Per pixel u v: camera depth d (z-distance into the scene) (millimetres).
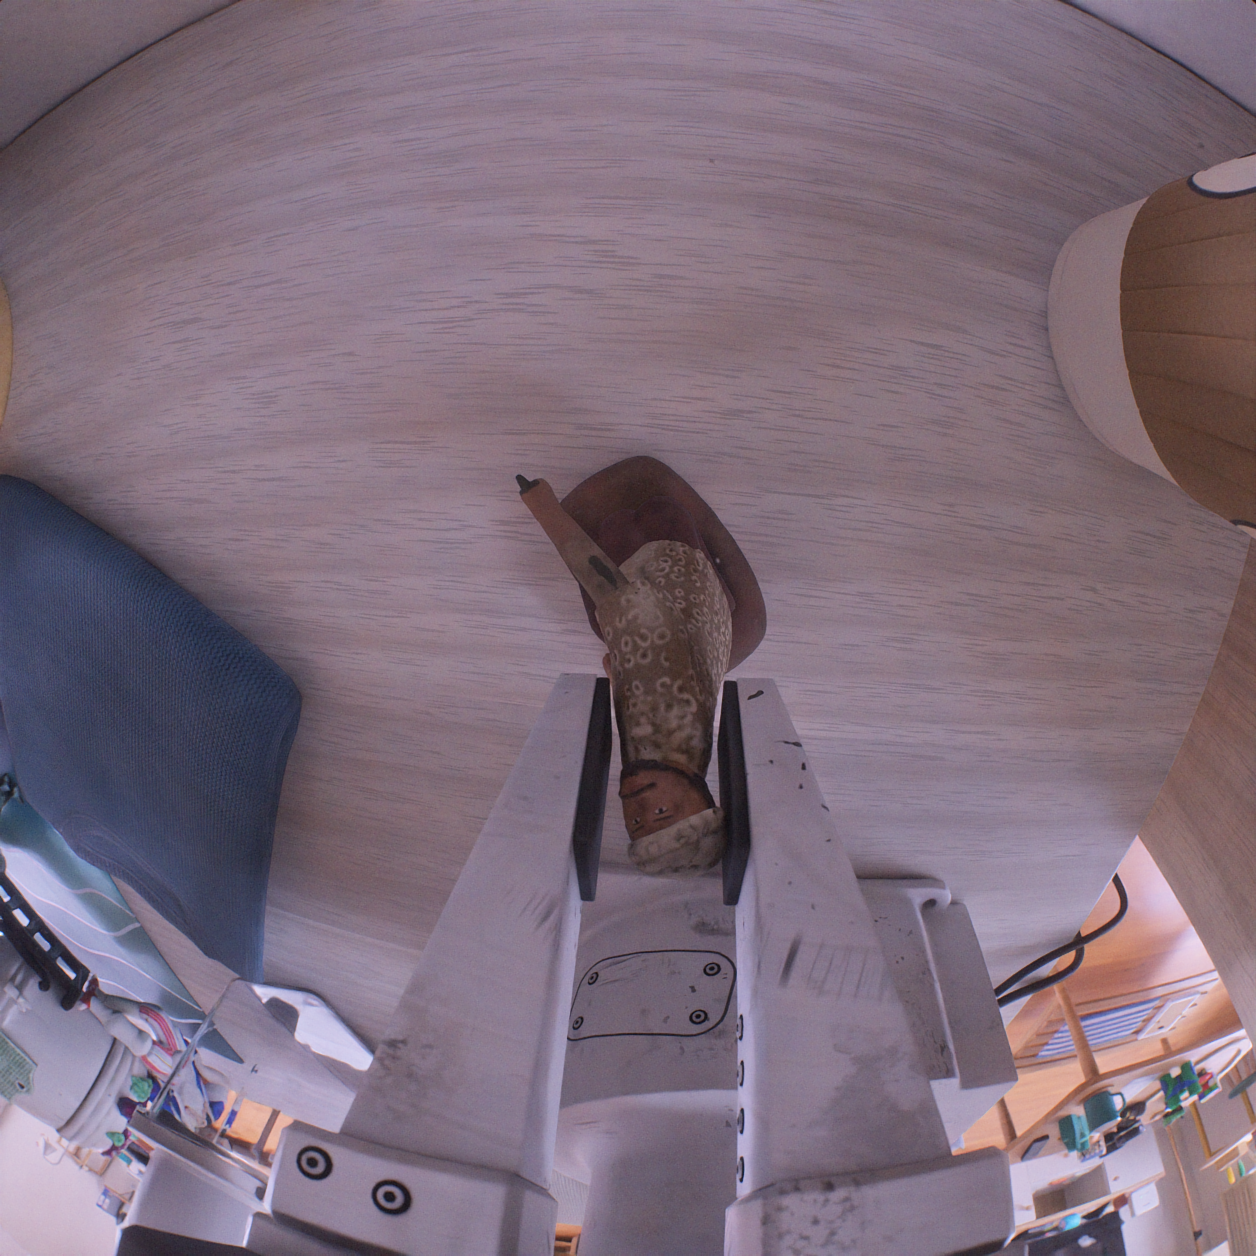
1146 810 168
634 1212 114
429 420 146
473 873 71
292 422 149
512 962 61
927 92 98
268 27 98
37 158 110
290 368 143
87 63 87
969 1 81
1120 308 81
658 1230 106
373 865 212
